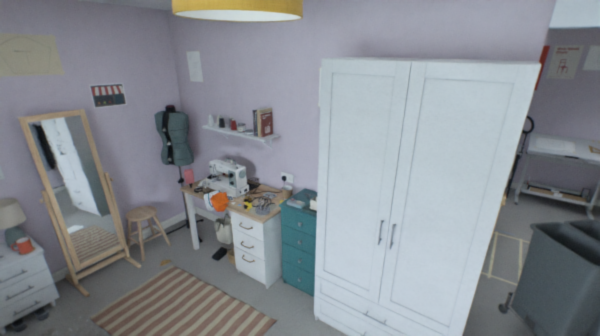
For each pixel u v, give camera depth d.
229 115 3.117
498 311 2.583
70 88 2.619
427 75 1.416
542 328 2.174
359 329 2.207
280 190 3.001
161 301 2.638
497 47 1.705
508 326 2.443
